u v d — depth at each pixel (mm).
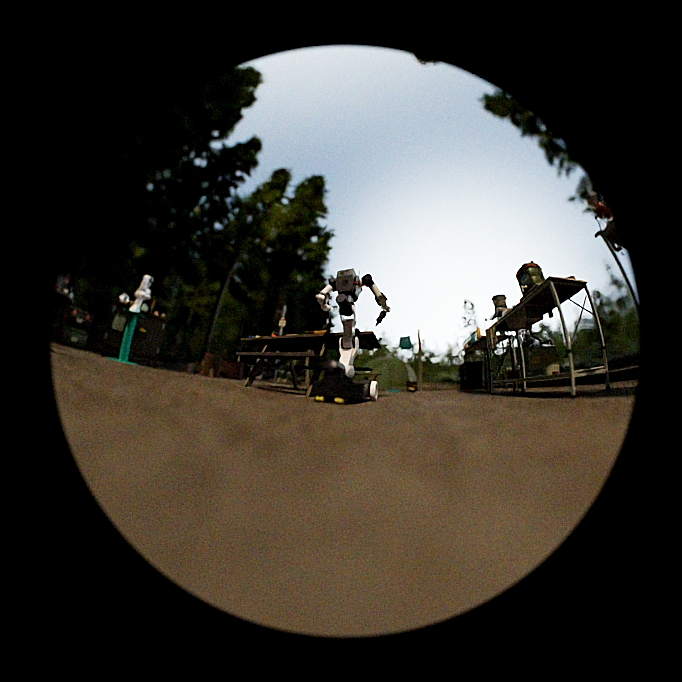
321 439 436
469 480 181
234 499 133
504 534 59
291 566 62
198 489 123
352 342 1752
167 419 296
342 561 74
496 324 1524
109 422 127
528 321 1076
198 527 69
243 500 136
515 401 867
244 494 149
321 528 117
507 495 113
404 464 281
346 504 164
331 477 235
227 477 174
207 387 1195
